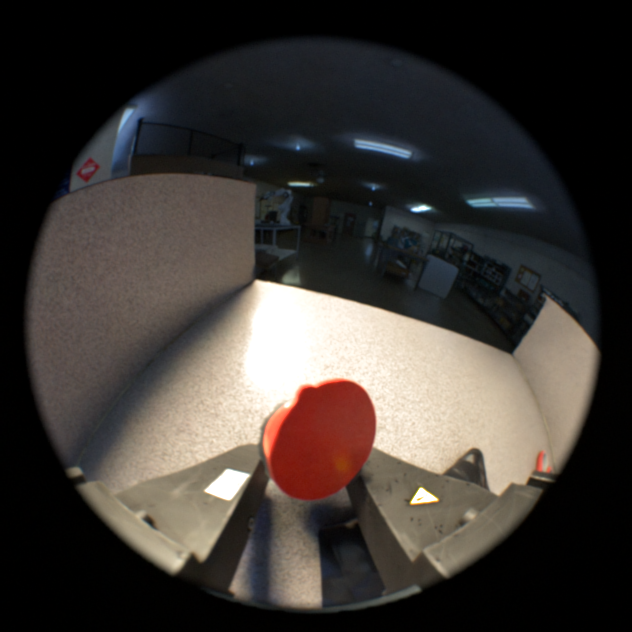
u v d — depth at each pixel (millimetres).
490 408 101
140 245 75
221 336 162
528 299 1553
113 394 62
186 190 93
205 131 1062
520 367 153
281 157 3037
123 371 77
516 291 2078
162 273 110
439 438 88
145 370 103
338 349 170
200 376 118
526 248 1447
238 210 180
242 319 191
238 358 142
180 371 116
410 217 8063
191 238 129
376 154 2167
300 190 8461
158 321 118
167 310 127
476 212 2621
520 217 1011
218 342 154
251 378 128
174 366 118
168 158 894
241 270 241
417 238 8389
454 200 2835
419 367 157
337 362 155
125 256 64
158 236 90
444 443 84
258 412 105
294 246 5137
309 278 2767
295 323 197
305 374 139
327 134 1701
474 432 84
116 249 54
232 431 88
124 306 76
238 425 93
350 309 241
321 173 4175
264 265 1438
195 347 142
